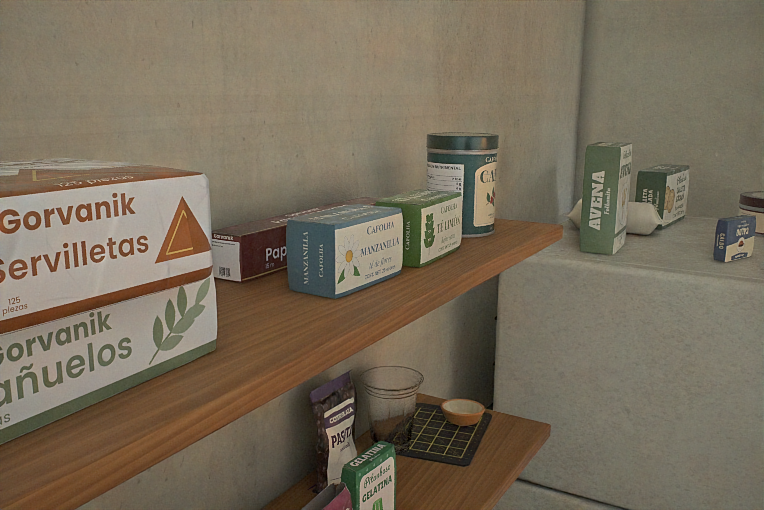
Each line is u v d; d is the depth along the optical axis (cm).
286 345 56.0
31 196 37.6
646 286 114.5
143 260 43.7
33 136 59.2
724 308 109.2
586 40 188.4
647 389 117.4
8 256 36.7
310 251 68.8
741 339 108.8
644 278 114.4
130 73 66.7
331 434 94.3
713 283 109.5
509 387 130.0
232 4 77.0
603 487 124.3
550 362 125.1
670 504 118.9
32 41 58.2
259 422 89.4
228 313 64.0
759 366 108.2
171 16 70.1
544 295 123.4
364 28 99.4
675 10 176.5
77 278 40.1
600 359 120.5
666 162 183.9
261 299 68.4
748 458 111.4
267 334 58.5
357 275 70.8
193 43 72.9
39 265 38.2
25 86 58.1
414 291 71.4
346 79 97.1
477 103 135.1
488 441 109.2
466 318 142.5
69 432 41.6
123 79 66.1
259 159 83.7
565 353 123.4
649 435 118.6
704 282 110.1
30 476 36.8
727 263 119.2
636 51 182.7
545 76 166.3
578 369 122.8
